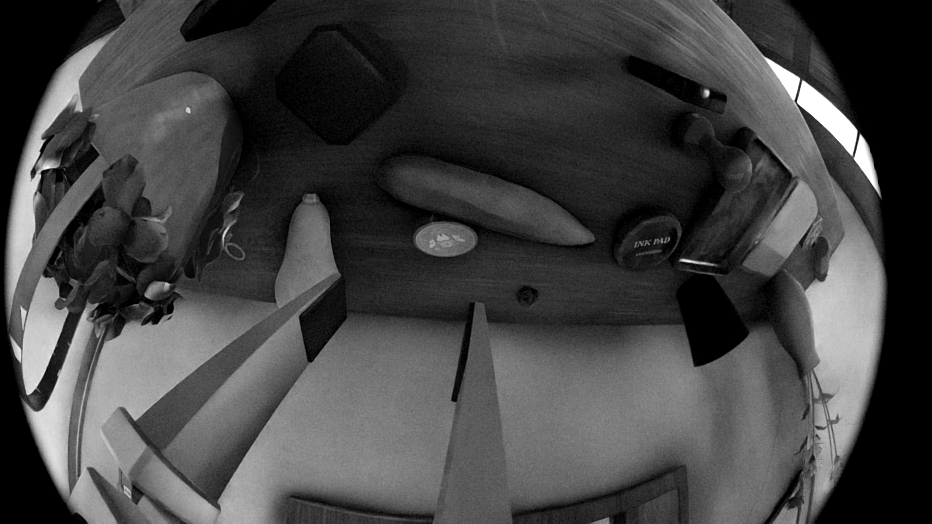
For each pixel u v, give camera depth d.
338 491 0.200
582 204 0.198
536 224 0.176
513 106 0.145
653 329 0.352
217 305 0.308
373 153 0.172
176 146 0.082
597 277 0.266
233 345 0.062
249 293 0.305
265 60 0.111
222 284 0.292
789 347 0.189
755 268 0.214
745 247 0.192
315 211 0.184
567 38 0.107
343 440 0.235
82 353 0.156
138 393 0.192
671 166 0.159
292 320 0.080
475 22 0.106
